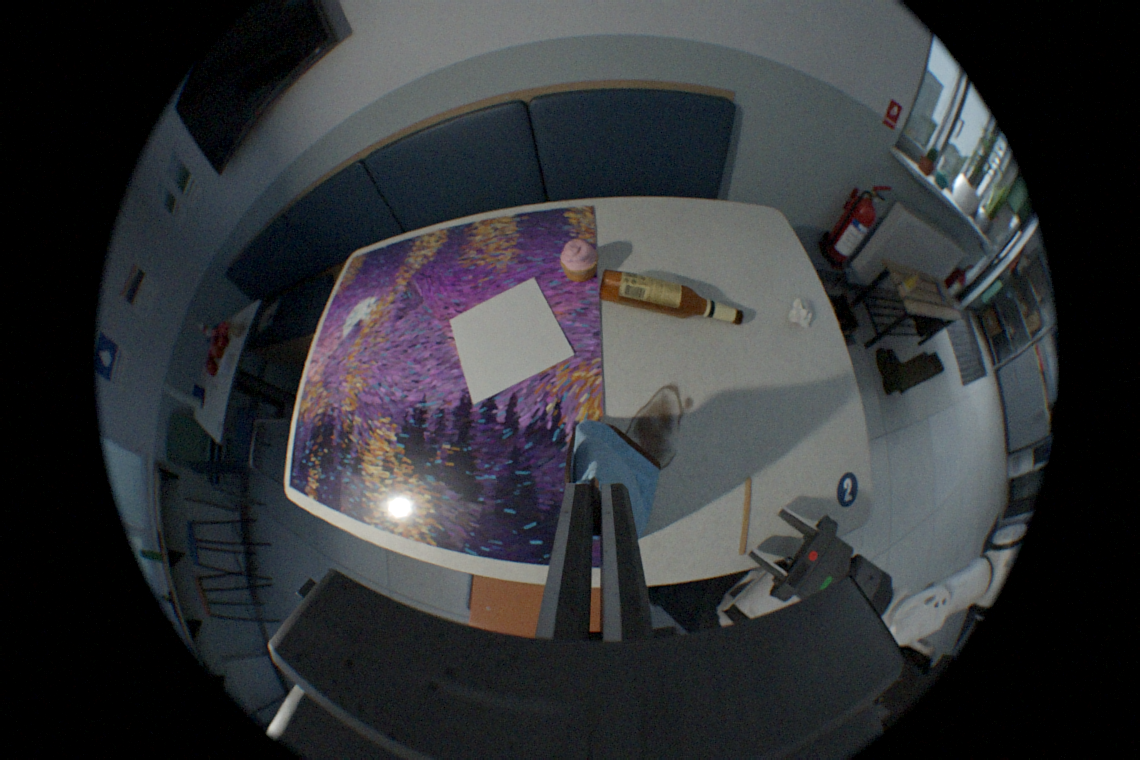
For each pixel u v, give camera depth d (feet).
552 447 1.165
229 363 1.882
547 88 1.815
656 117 1.971
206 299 2.568
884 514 2.203
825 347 1.181
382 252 1.906
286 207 2.270
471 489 1.121
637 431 1.161
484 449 1.190
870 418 2.929
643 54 1.449
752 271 1.422
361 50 0.915
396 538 1.045
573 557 0.171
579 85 1.791
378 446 1.242
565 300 1.452
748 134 2.039
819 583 0.537
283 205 2.242
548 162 2.498
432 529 1.053
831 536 0.628
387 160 2.169
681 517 0.992
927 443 2.327
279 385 4.670
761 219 1.601
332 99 1.274
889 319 3.513
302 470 1.215
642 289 1.220
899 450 2.536
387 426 1.282
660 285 1.220
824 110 1.361
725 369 1.218
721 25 0.965
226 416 1.619
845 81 0.871
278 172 1.718
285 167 1.720
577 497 0.256
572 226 1.683
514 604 1.627
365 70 1.155
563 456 1.145
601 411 1.204
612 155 2.410
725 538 0.923
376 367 1.442
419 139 2.048
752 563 0.849
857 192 2.128
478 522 1.059
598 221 1.692
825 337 1.203
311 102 1.153
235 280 2.976
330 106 1.339
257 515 3.223
